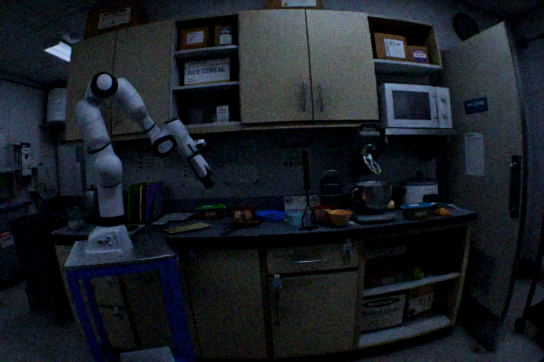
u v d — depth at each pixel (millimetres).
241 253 1461
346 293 1504
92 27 1591
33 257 1761
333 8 1977
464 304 1709
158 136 1237
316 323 1511
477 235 1650
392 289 1569
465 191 1808
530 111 2087
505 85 1269
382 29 1886
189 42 1690
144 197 1731
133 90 1130
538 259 1273
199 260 1455
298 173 2057
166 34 1615
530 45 1857
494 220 1471
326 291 1497
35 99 3305
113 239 1046
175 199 2033
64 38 2271
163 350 1295
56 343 1486
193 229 1551
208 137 2012
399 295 1701
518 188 1244
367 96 1699
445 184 2083
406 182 1747
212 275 1464
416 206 1499
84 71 1601
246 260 1465
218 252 1456
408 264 1803
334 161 2062
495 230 1455
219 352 1502
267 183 2053
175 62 1714
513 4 1699
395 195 2076
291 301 1493
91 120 987
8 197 2699
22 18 1524
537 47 1761
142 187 1685
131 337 1475
